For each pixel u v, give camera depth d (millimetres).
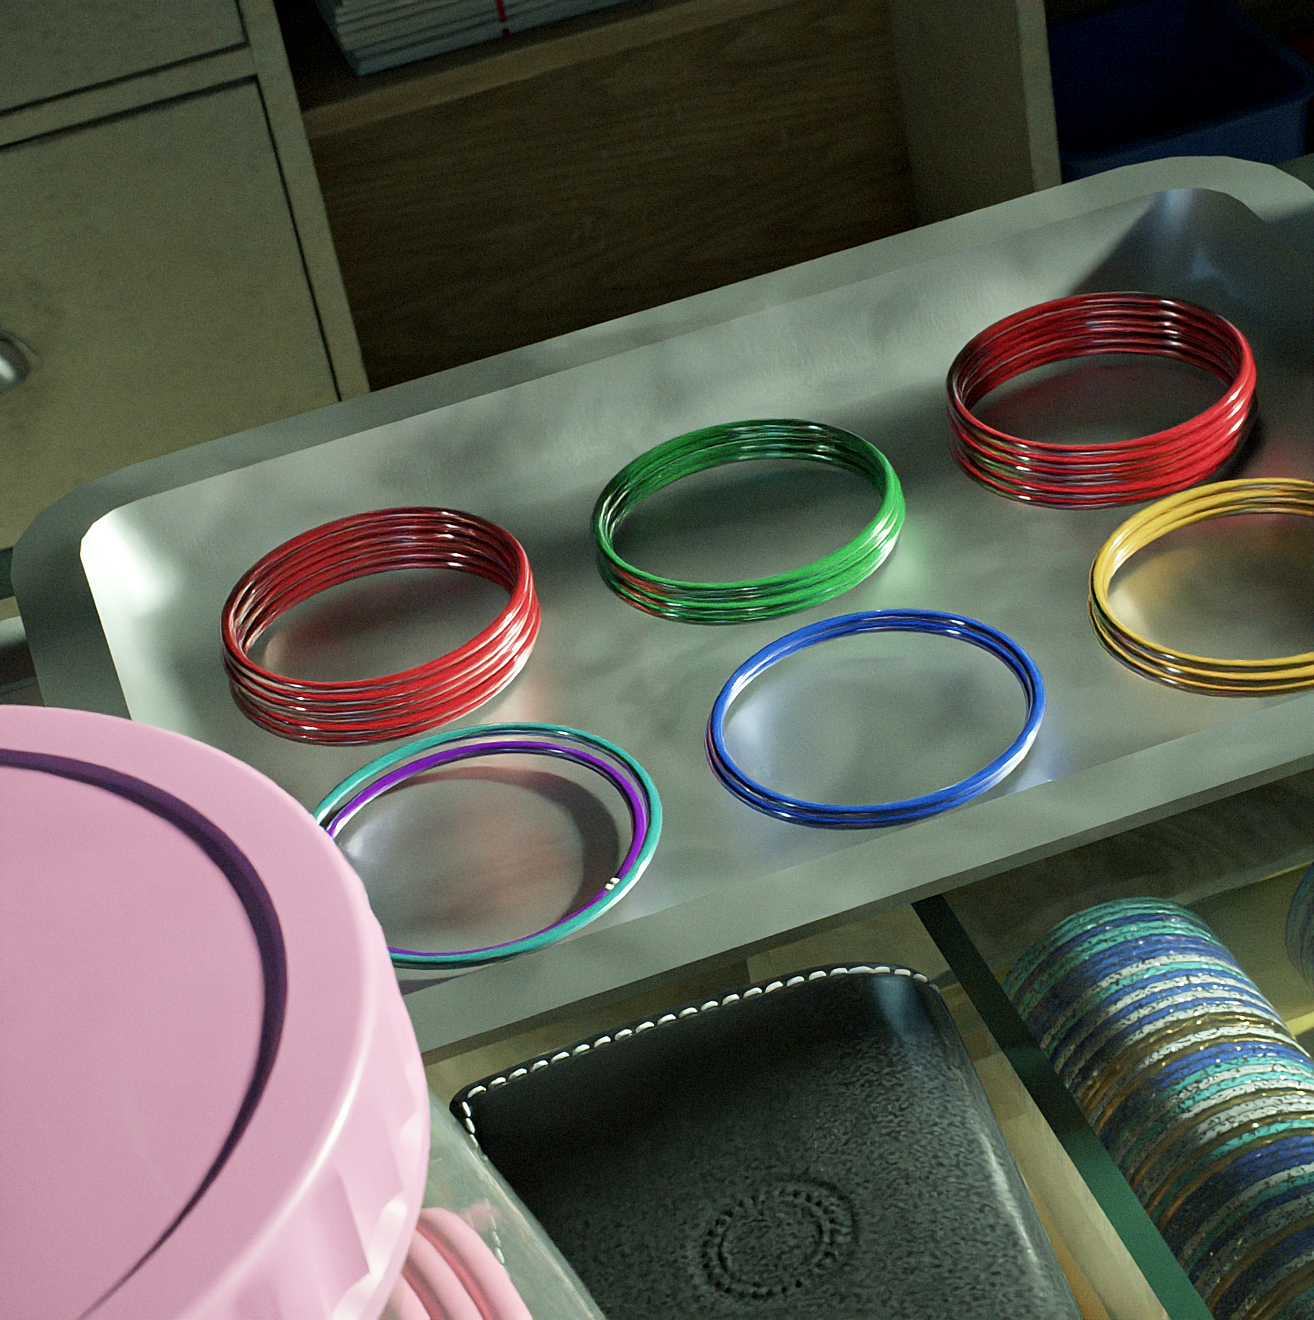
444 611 651
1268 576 614
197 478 669
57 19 1693
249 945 292
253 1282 259
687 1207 473
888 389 693
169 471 674
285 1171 266
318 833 303
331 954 288
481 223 2099
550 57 1799
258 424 1855
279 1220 262
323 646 648
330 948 288
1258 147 2001
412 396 683
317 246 1810
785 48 2099
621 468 683
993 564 632
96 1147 273
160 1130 274
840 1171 471
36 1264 263
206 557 672
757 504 664
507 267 2122
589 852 579
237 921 295
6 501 1832
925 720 595
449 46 1802
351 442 674
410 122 2047
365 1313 274
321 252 1812
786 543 651
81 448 1829
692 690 615
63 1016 288
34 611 637
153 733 321
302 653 647
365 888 581
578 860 578
